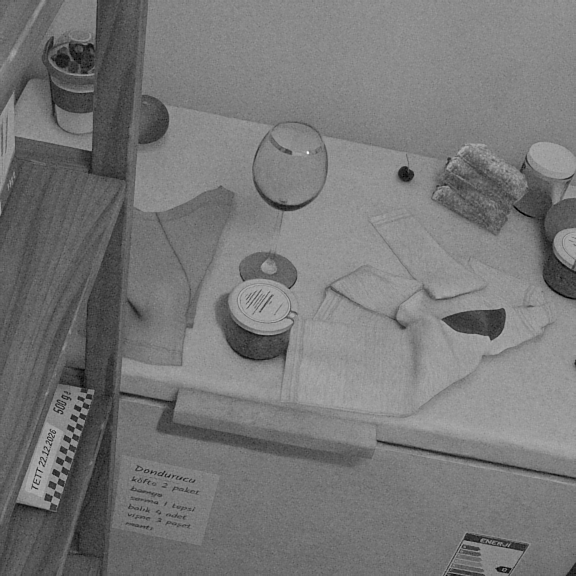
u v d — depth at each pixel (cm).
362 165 150.7
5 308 72.6
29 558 91.3
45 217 80.1
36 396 67.5
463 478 123.8
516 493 124.8
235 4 149.5
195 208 134.3
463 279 133.2
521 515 127.9
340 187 146.0
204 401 115.9
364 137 163.7
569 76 151.9
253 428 115.1
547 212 143.1
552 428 119.6
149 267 123.9
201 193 135.6
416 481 125.3
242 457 125.7
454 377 120.2
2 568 90.2
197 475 129.4
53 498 94.1
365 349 122.8
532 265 140.6
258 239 135.0
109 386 104.8
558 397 123.3
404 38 150.5
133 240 127.6
